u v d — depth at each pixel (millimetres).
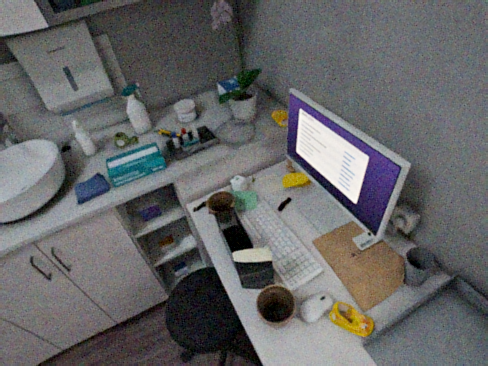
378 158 761
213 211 1095
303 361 795
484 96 614
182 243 1586
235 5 1477
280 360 805
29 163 1307
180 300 1161
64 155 1395
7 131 1217
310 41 1078
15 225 1096
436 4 628
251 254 855
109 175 1138
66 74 1197
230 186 1323
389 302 874
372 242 1023
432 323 808
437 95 710
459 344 767
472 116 651
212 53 1569
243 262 845
